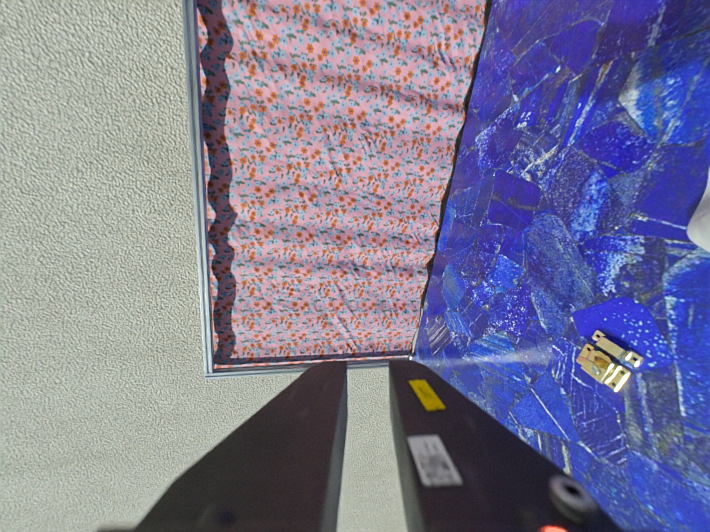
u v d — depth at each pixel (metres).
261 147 0.570
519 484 0.051
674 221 0.282
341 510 1.289
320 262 0.698
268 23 0.504
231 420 0.956
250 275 0.660
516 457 0.057
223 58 0.507
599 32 0.363
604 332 0.339
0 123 0.560
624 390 0.316
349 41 0.543
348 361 0.798
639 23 0.320
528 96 0.471
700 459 0.255
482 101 0.590
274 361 0.753
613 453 0.323
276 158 0.587
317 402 0.080
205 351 0.661
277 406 0.079
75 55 0.552
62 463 0.857
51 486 0.875
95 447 0.865
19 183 0.600
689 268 0.269
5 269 0.647
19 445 0.803
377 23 0.550
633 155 0.319
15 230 0.626
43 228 0.638
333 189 0.645
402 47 0.574
